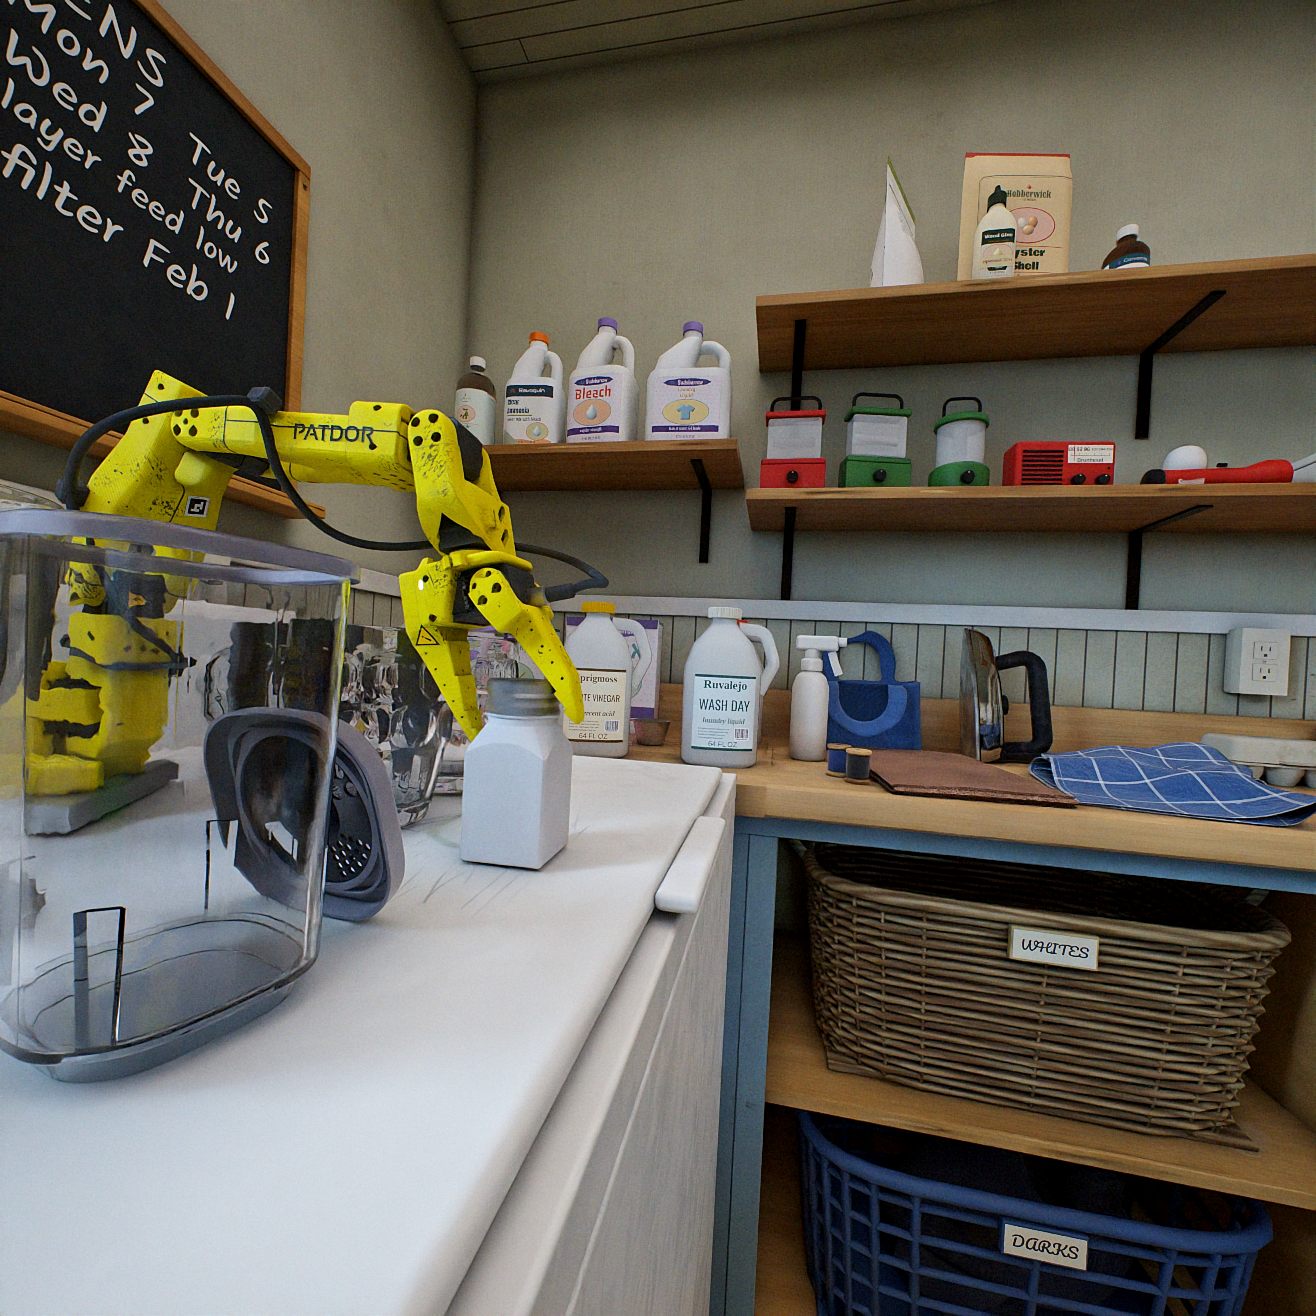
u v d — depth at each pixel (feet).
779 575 4.015
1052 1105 2.360
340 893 0.778
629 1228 0.654
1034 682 3.242
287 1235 0.347
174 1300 0.310
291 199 2.853
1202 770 2.243
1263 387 3.461
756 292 4.050
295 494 1.036
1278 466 2.932
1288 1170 2.175
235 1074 0.474
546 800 0.959
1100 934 2.243
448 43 4.071
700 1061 1.378
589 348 3.780
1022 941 2.286
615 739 2.681
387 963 0.653
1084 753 2.675
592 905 0.836
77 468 0.957
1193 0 3.537
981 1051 2.413
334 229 3.158
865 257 3.908
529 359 3.870
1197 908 2.780
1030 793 2.139
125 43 2.131
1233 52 3.496
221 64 2.507
